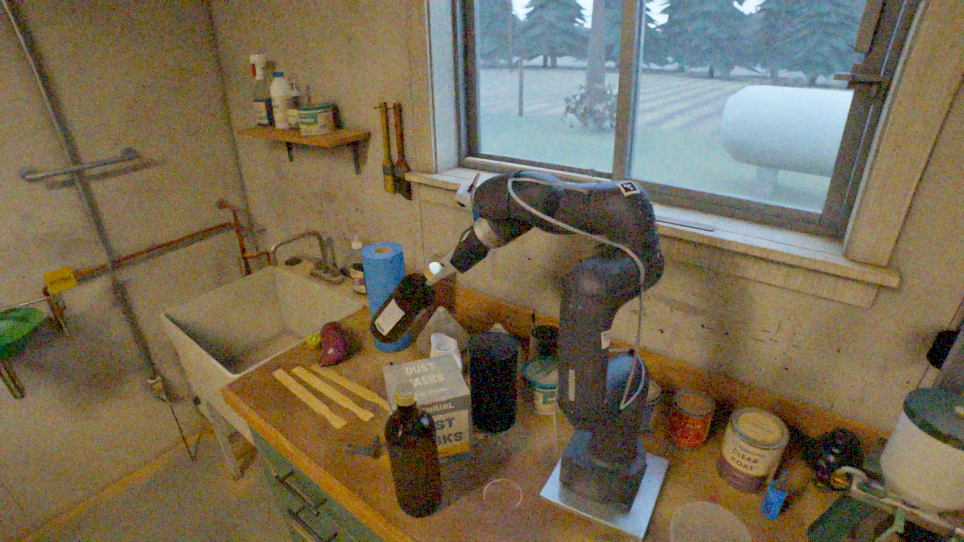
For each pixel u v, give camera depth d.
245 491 1.880
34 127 1.428
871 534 0.704
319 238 1.706
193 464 2.003
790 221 0.896
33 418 1.612
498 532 0.789
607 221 0.654
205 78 1.831
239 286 1.788
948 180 0.658
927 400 0.553
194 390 2.012
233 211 1.962
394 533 0.790
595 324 0.605
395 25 1.220
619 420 0.757
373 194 1.527
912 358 0.766
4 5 1.292
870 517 0.696
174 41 1.697
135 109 1.653
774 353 0.920
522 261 1.249
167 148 1.784
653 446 0.951
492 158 1.342
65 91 1.468
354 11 1.291
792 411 0.918
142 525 1.719
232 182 2.048
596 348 0.618
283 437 0.998
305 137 1.394
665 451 0.936
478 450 0.964
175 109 1.769
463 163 1.369
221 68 1.865
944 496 0.532
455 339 1.275
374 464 0.933
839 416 0.871
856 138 0.781
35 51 1.386
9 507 1.619
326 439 0.995
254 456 2.057
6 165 1.397
